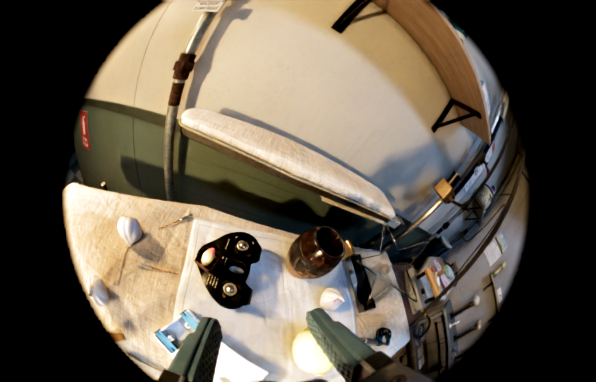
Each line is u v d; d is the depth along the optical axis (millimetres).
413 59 187
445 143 343
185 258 194
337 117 314
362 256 428
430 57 157
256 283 234
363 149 371
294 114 306
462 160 386
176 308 129
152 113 236
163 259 168
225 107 278
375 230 648
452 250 1124
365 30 162
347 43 193
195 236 231
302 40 193
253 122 311
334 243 269
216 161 368
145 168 341
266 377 105
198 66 198
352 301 290
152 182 383
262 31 171
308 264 225
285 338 177
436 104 258
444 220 718
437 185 398
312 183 248
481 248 110
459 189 388
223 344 115
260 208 497
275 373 116
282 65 230
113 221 128
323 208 515
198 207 275
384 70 227
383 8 97
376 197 327
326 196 277
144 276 126
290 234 357
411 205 550
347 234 644
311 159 274
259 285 233
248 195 456
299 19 156
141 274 124
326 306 234
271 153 219
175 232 212
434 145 353
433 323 836
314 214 533
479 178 468
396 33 148
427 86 229
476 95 106
